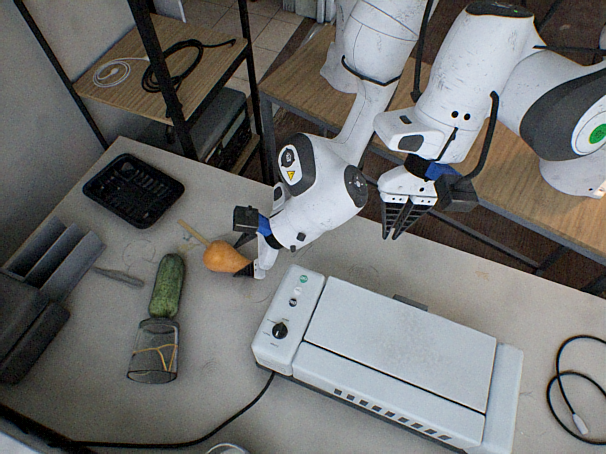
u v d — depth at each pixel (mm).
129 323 808
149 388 745
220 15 2647
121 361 769
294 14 2666
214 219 938
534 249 1769
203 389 745
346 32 614
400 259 891
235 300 836
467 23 442
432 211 1705
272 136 1350
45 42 908
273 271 871
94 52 1093
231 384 750
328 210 657
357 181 663
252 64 1207
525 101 462
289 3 2611
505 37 431
